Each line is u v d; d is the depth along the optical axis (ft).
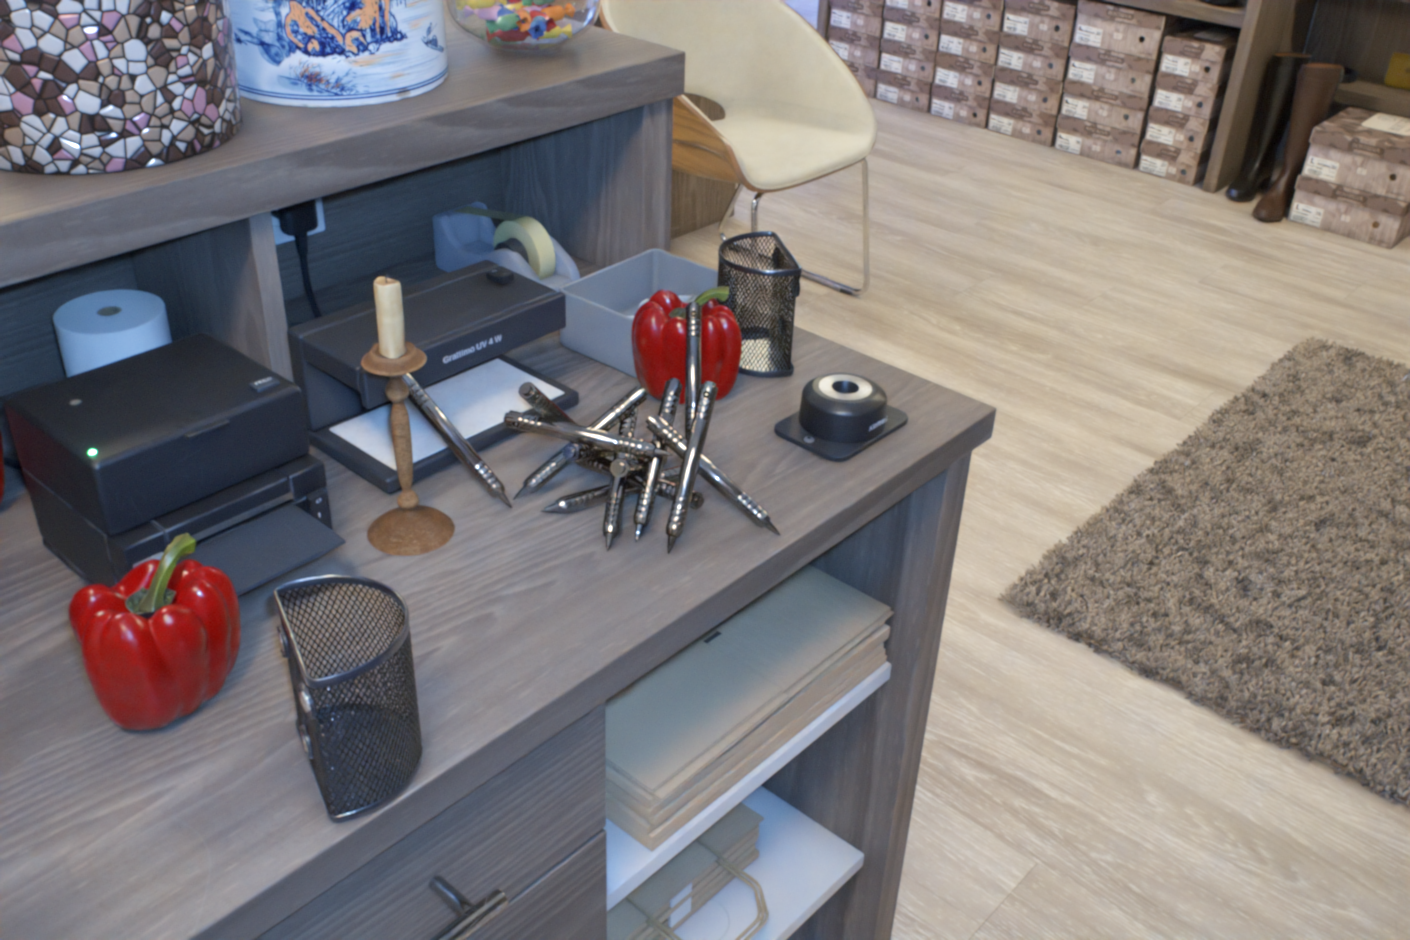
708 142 9.575
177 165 2.938
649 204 4.106
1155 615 7.626
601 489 3.131
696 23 10.826
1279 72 13.342
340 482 3.188
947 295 11.404
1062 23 14.295
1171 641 7.445
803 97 10.951
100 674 2.312
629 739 3.478
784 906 4.354
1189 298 11.545
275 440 2.787
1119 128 14.318
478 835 2.642
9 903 2.113
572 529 3.057
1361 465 9.098
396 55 3.345
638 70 3.801
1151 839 6.225
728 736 3.520
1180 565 8.030
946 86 15.544
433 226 4.201
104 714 2.485
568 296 3.730
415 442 3.250
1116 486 8.872
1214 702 7.021
